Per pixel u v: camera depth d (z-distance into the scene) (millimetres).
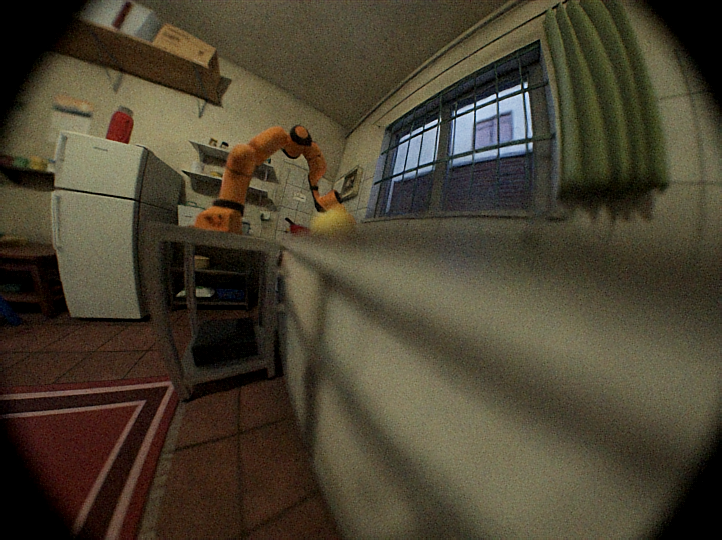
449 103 598
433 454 70
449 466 59
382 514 72
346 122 1439
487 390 57
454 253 51
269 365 583
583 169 178
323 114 1320
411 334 104
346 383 153
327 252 156
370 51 596
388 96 901
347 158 1506
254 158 406
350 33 473
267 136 442
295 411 405
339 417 154
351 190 1195
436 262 58
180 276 916
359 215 1156
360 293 161
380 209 1107
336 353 198
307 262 267
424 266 64
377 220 952
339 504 144
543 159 313
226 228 439
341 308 193
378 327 134
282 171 1303
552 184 299
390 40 498
